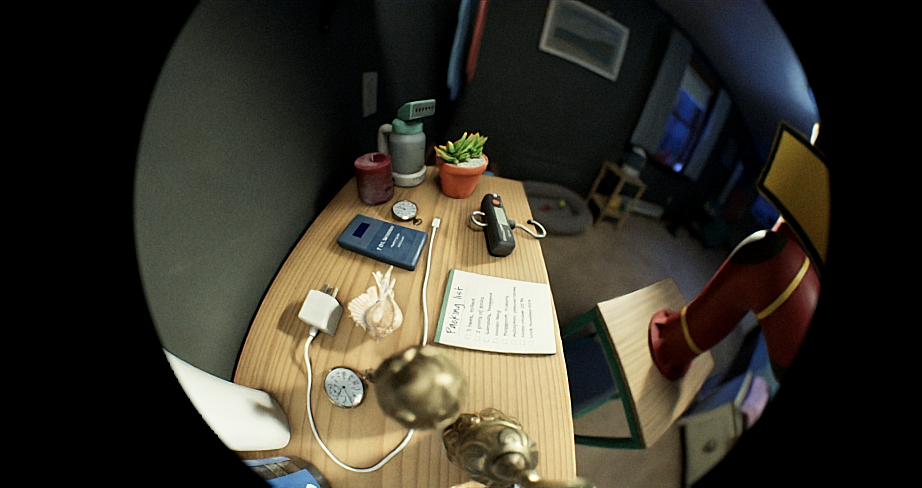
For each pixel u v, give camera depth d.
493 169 1.127
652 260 1.493
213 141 0.060
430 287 0.238
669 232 2.015
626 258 1.460
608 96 1.385
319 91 0.223
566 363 0.557
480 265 0.283
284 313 0.139
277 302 0.144
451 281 0.247
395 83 0.520
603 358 0.566
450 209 0.370
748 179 1.622
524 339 0.198
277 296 0.149
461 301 0.227
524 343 0.194
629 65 1.163
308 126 0.226
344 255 0.238
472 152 0.385
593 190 1.842
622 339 0.285
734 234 2.117
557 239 1.507
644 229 1.936
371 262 0.244
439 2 0.581
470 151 0.387
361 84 0.344
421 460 0.069
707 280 1.326
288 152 0.195
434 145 1.094
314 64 0.184
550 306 0.239
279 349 0.103
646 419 0.125
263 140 0.140
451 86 0.867
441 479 0.053
